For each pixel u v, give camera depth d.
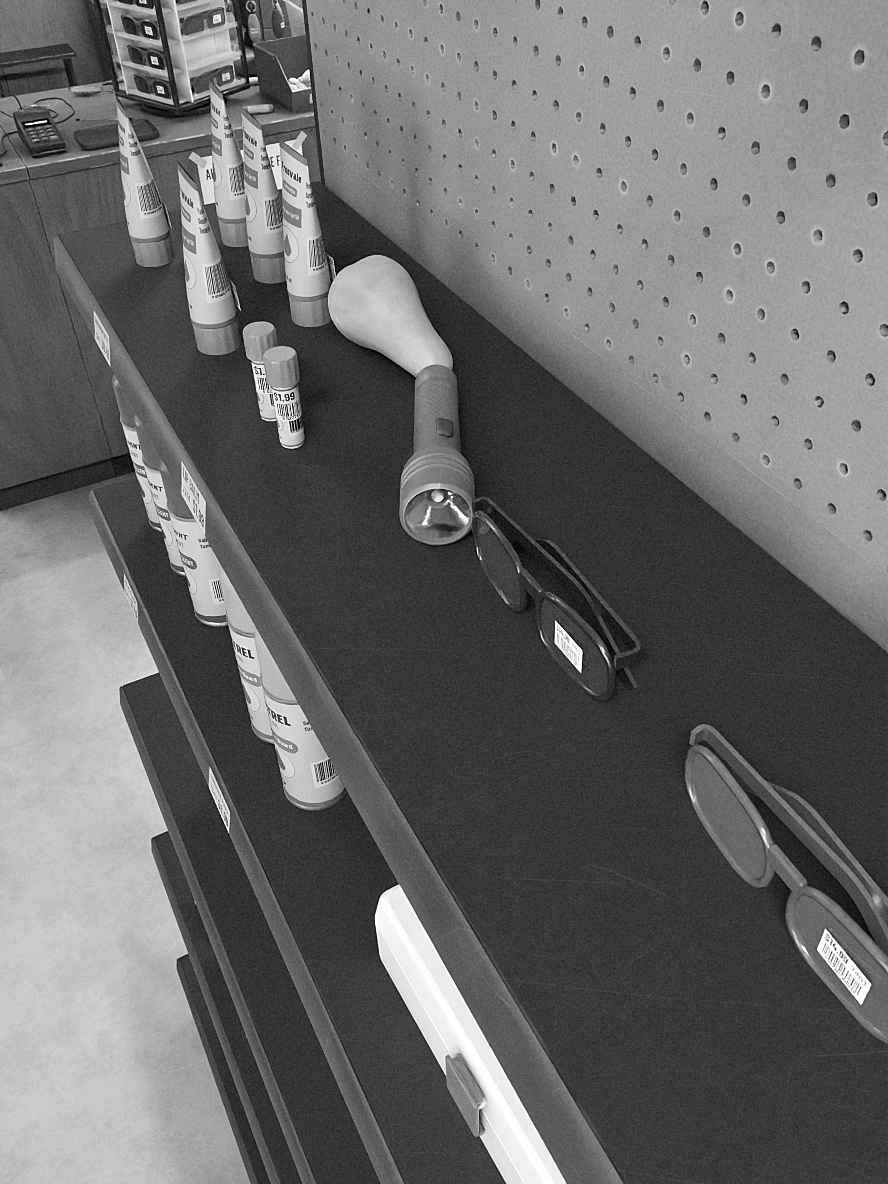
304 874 0.749
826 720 0.486
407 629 0.539
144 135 2.433
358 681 0.512
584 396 0.706
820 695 0.498
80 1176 1.587
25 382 2.640
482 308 0.801
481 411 0.697
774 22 0.452
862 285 0.458
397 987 0.675
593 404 0.699
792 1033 0.375
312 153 2.638
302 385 0.728
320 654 0.526
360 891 0.737
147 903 1.940
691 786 0.448
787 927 0.400
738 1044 0.373
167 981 1.823
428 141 0.788
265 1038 0.960
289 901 0.732
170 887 1.446
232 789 0.808
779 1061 0.368
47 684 2.373
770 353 0.526
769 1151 0.345
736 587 0.558
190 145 2.471
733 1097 0.359
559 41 0.597
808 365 0.504
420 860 0.436
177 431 0.687
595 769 0.467
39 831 2.068
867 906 0.377
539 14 0.606
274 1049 0.952
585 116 0.599
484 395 0.713
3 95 4.602
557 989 0.390
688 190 0.540
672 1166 0.343
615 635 0.532
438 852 0.436
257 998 0.989
